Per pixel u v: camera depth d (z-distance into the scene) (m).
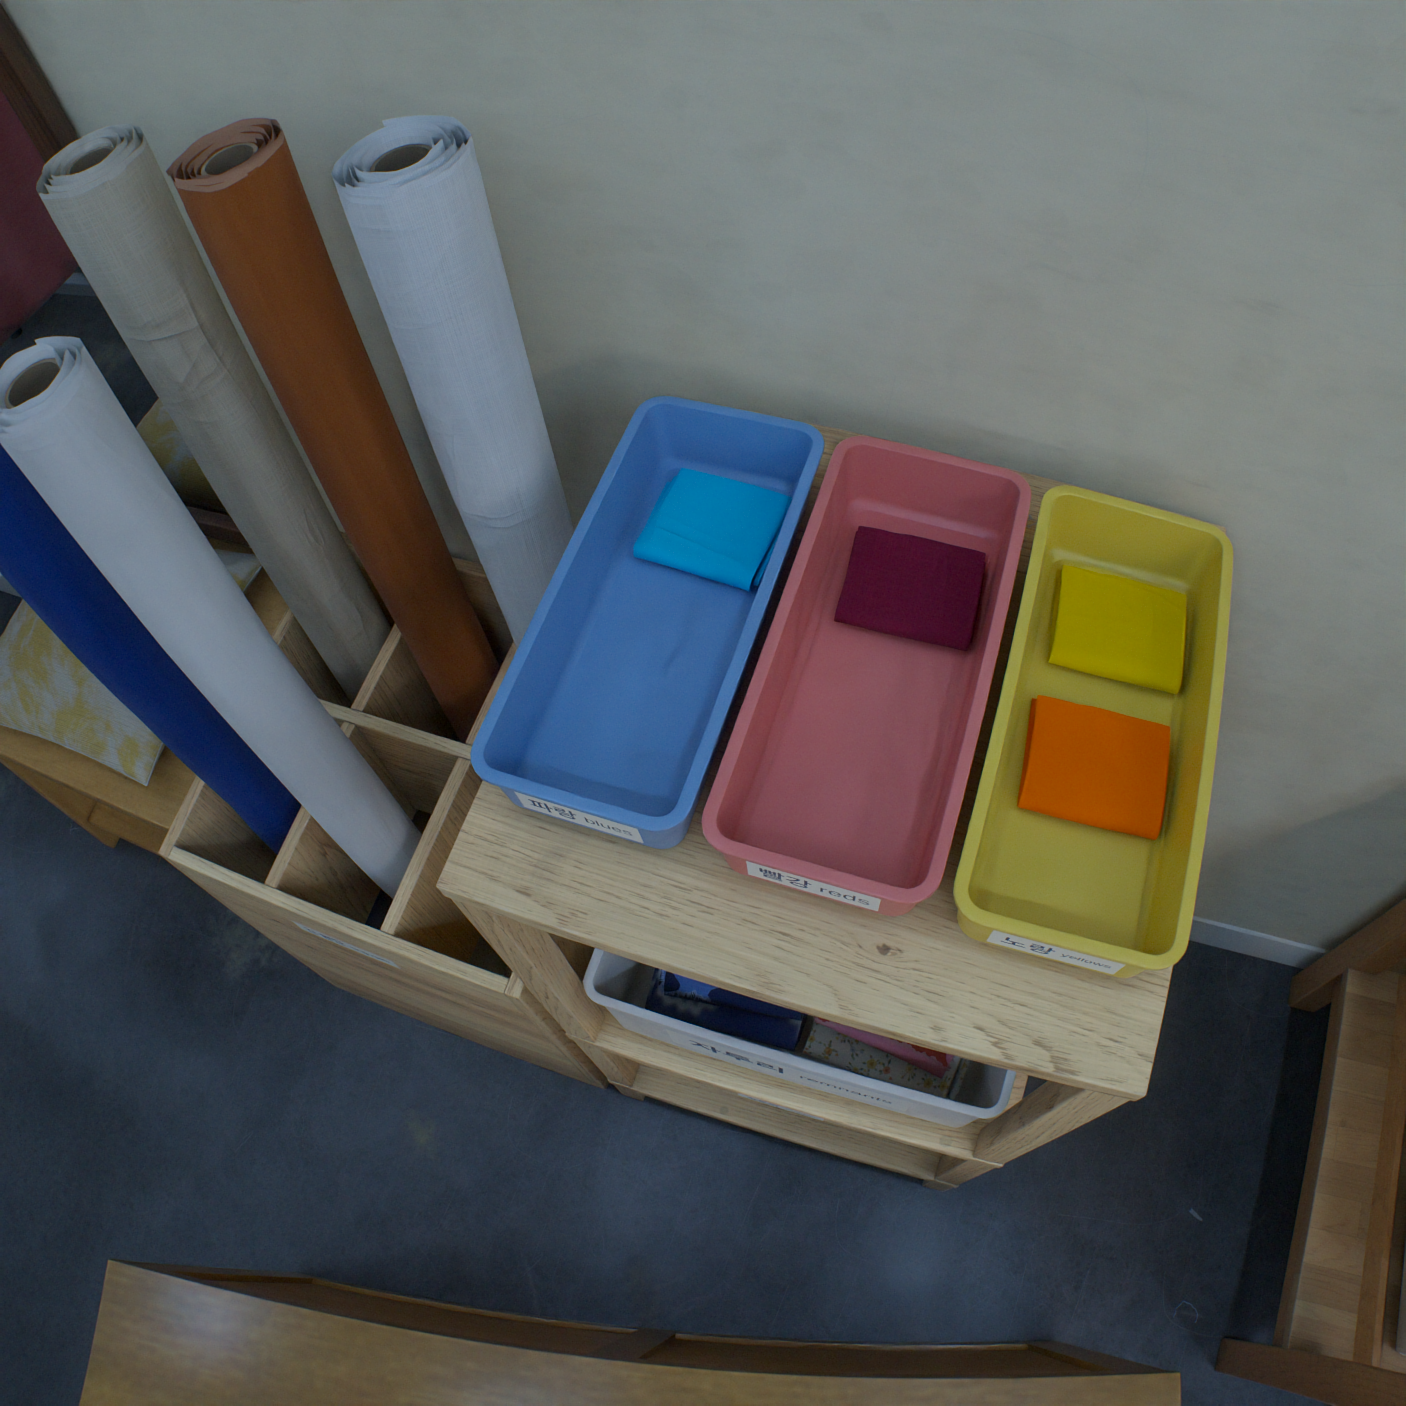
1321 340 0.587
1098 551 0.731
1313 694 0.887
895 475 0.745
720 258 0.720
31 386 0.529
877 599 0.720
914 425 0.800
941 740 0.683
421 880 1.022
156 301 0.710
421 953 0.977
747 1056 0.937
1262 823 1.107
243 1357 0.844
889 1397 0.800
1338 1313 0.999
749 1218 1.309
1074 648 0.688
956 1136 0.971
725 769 0.623
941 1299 1.234
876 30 0.526
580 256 0.759
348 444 0.803
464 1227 1.325
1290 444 0.669
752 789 0.675
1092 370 0.689
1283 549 0.756
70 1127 1.409
